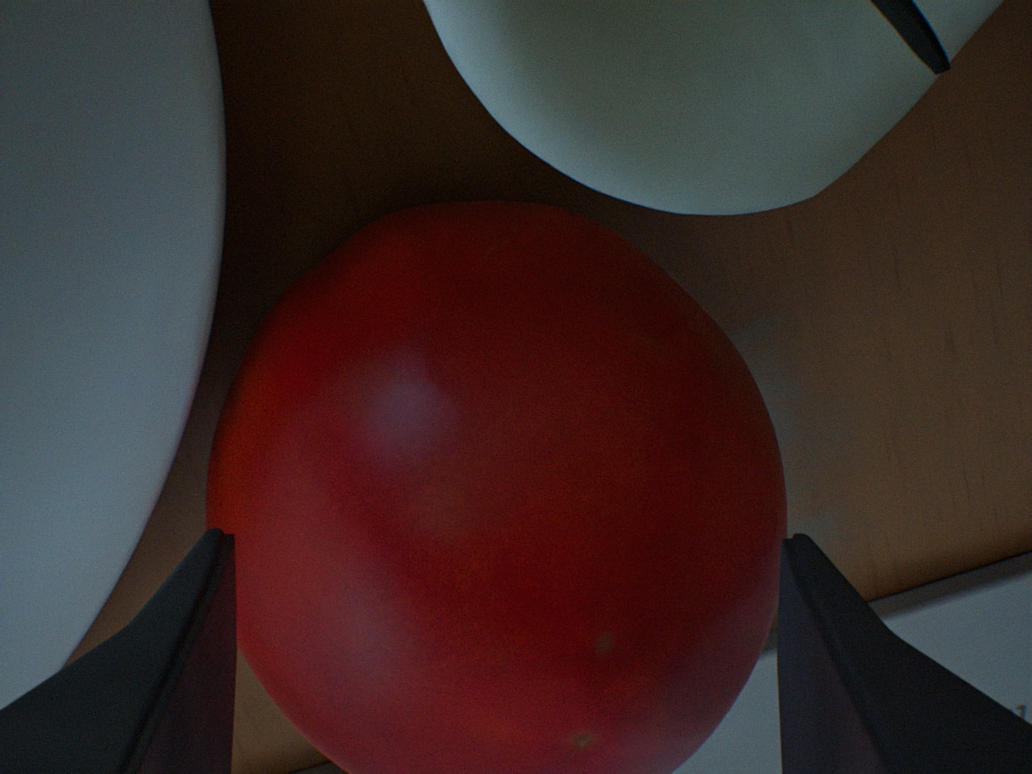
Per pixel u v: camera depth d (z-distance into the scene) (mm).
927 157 336
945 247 346
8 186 270
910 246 344
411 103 306
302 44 296
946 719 225
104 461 289
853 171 333
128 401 286
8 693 302
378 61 301
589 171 171
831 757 240
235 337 315
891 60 174
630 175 172
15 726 221
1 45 260
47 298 278
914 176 337
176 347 283
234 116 298
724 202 175
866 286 345
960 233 345
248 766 354
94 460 289
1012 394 365
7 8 258
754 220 332
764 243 335
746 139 173
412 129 308
